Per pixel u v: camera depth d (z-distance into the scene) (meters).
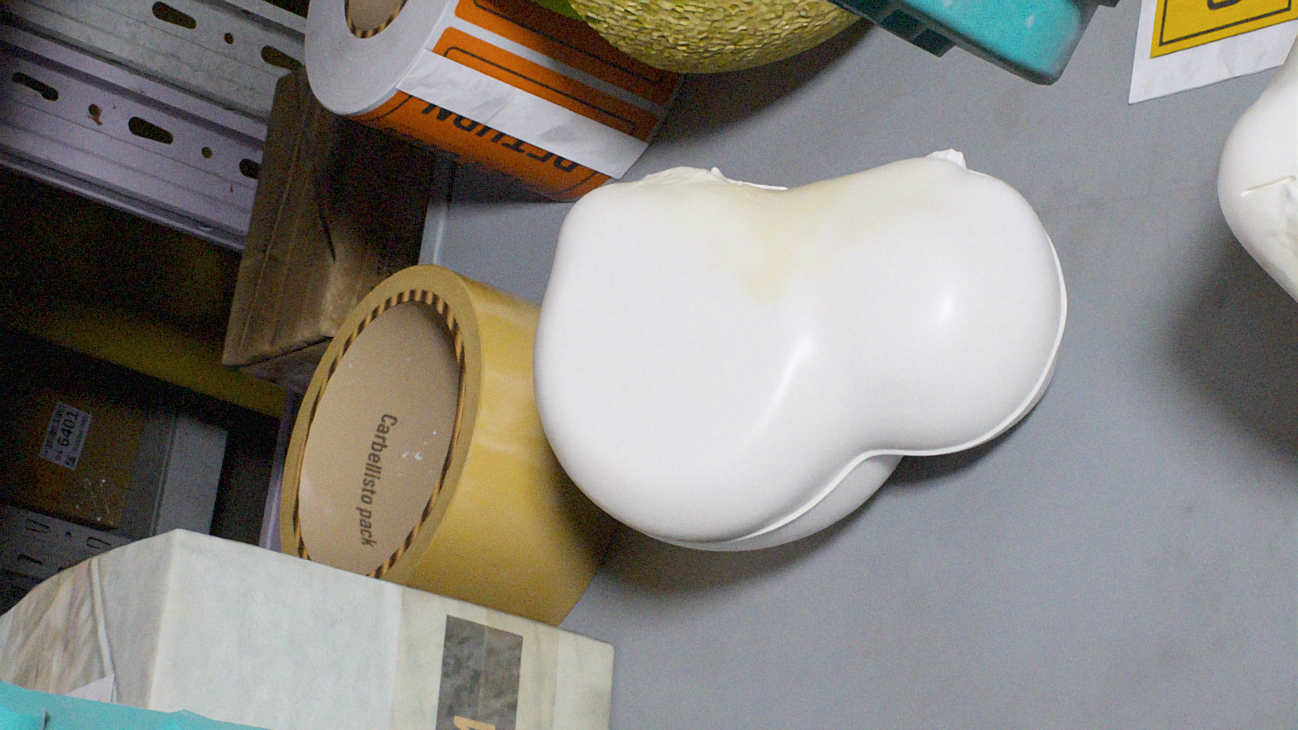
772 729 0.607
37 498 2.592
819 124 0.662
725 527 0.555
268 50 1.935
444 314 0.686
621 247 0.562
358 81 0.706
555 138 0.713
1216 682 0.505
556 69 0.699
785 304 0.547
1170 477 0.530
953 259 0.538
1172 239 0.550
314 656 0.609
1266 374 0.518
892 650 0.582
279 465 1.357
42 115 1.319
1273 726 0.491
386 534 0.733
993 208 0.548
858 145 0.647
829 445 0.551
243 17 1.396
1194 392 0.532
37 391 2.603
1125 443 0.543
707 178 0.568
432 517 0.660
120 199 1.324
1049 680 0.541
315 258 0.962
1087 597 0.539
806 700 0.600
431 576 0.664
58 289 2.046
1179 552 0.522
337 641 0.614
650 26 0.602
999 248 0.541
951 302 0.536
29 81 1.908
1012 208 0.549
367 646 0.619
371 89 0.699
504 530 0.665
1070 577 0.545
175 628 0.590
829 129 0.658
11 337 2.595
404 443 0.743
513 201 0.773
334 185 0.969
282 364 0.983
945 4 0.083
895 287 0.539
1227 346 0.529
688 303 0.554
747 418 0.544
